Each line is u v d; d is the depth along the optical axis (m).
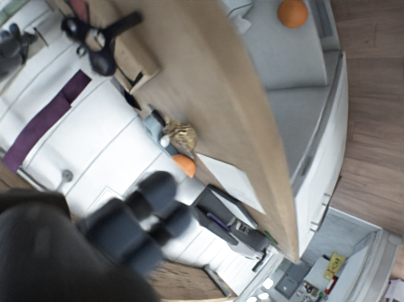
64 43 0.243
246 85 0.100
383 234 0.801
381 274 0.606
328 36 0.392
